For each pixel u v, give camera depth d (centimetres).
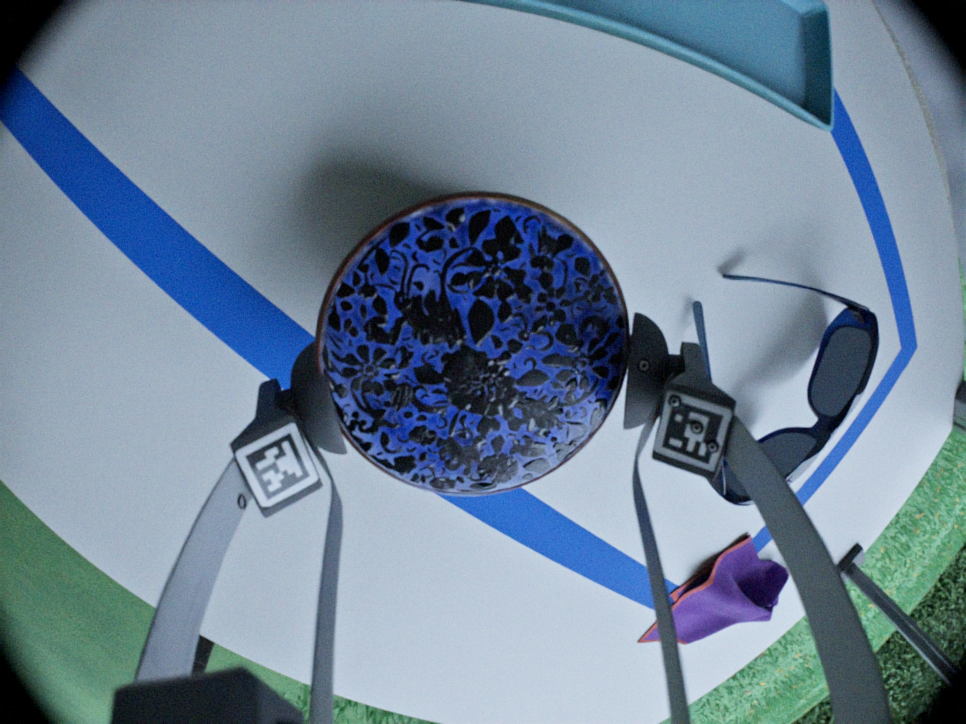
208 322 15.5
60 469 16.2
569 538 22.9
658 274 18.0
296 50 12.2
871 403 24.9
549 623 26.1
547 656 28.0
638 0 12.7
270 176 14.0
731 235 17.9
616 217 16.8
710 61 12.7
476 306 11.3
